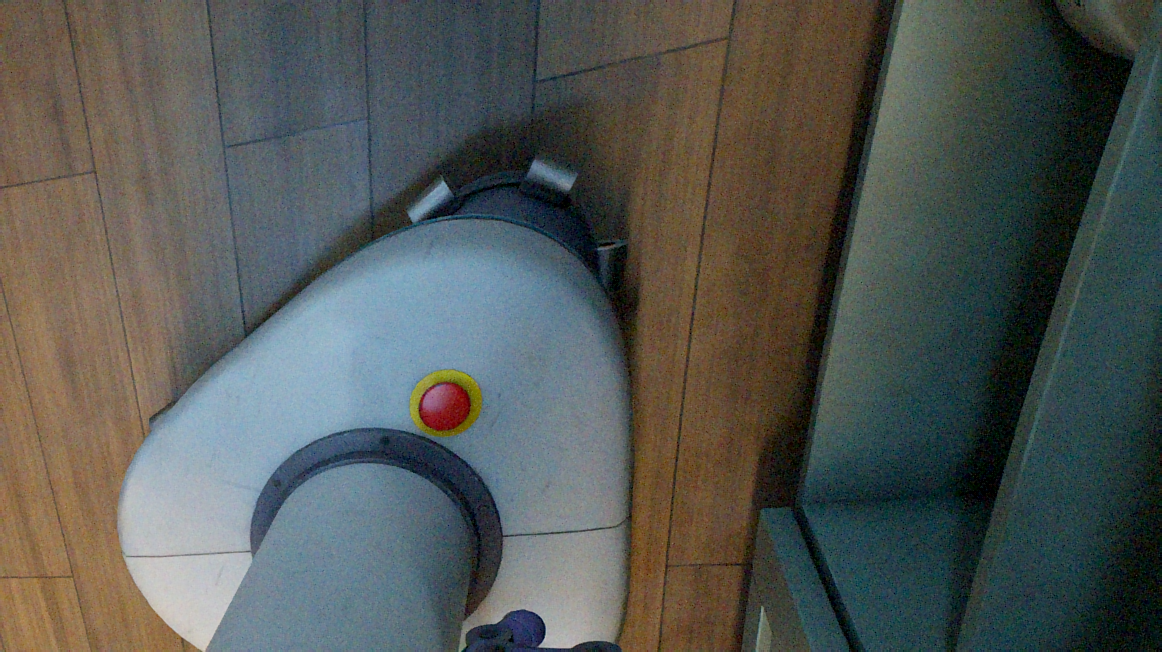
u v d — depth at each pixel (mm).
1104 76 657
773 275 844
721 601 991
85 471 1137
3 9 920
